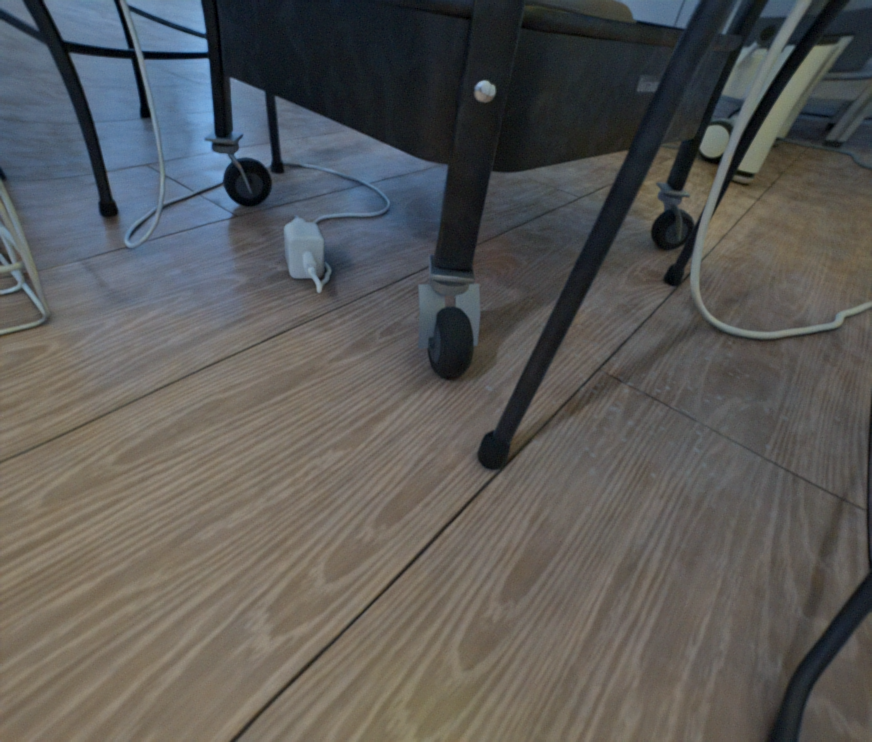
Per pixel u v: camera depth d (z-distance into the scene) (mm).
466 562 256
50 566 223
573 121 338
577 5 486
